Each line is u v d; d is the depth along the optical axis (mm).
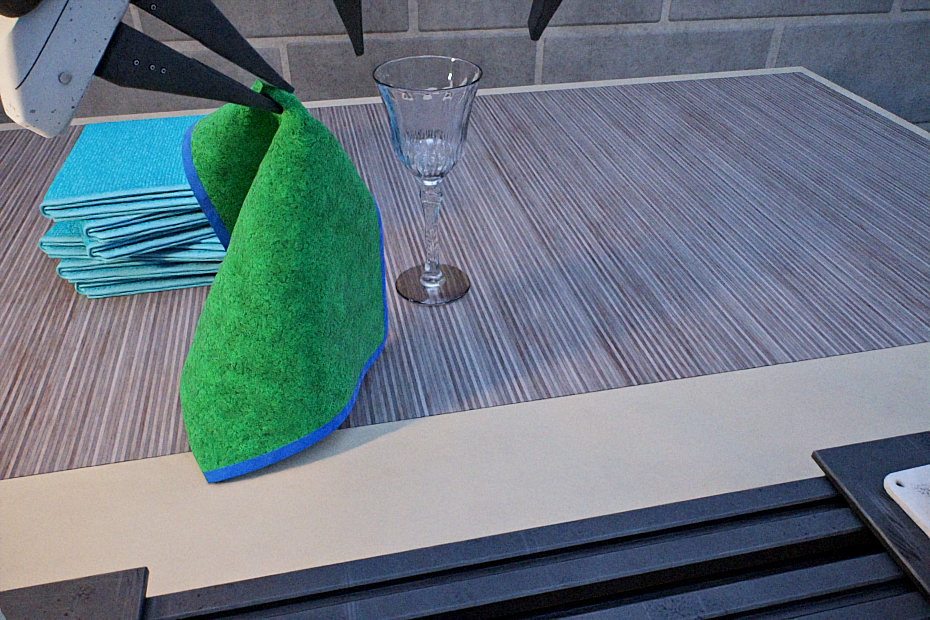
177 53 381
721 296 666
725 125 1003
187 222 639
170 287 672
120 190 631
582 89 1121
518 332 622
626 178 867
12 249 733
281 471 497
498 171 882
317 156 459
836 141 958
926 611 368
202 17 379
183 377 500
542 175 873
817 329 626
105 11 337
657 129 991
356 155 920
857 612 368
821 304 656
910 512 408
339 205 484
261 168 459
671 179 865
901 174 876
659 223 777
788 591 378
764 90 1118
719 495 429
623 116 1030
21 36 317
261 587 379
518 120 1017
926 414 543
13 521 463
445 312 646
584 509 471
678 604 372
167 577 430
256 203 459
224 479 485
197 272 664
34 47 323
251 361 477
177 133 737
